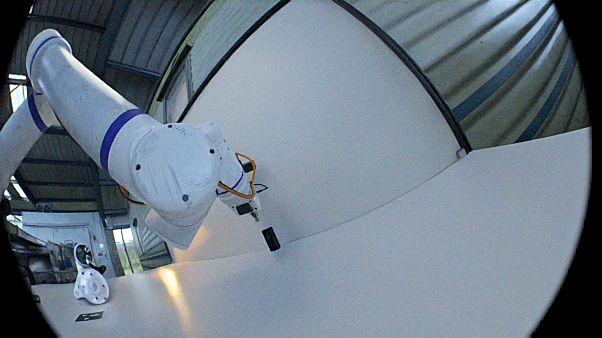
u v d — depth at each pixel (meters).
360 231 0.269
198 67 0.995
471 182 0.143
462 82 0.297
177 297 0.203
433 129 0.306
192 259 0.813
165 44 2.633
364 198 0.383
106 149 0.110
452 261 0.068
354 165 0.401
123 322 0.071
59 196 2.859
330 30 0.446
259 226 0.540
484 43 0.228
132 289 0.262
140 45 2.227
